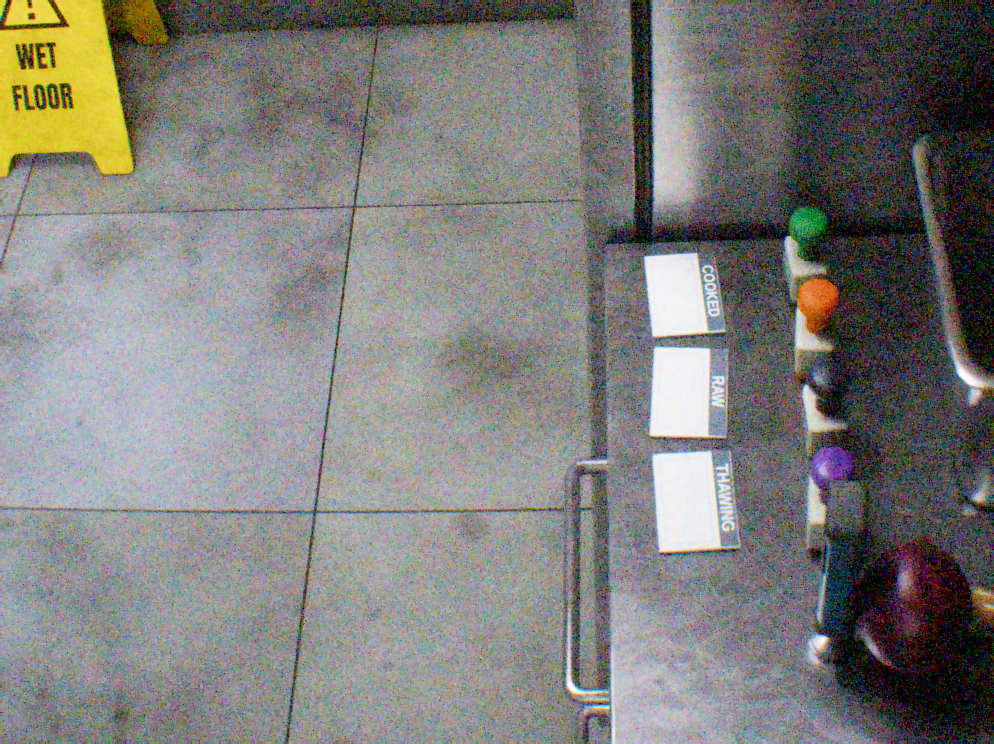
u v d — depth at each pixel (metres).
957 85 1.450
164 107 3.168
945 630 1.141
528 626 2.297
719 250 1.534
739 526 1.313
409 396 2.616
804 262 1.461
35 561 2.429
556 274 2.781
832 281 1.494
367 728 2.197
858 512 1.137
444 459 2.521
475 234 2.863
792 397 1.403
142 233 2.924
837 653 1.211
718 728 1.185
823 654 1.214
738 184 1.522
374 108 3.119
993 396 1.213
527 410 2.578
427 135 3.054
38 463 2.565
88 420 2.623
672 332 1.462
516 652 2.268
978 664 1.200
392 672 2.259
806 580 1.270
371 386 2.636
